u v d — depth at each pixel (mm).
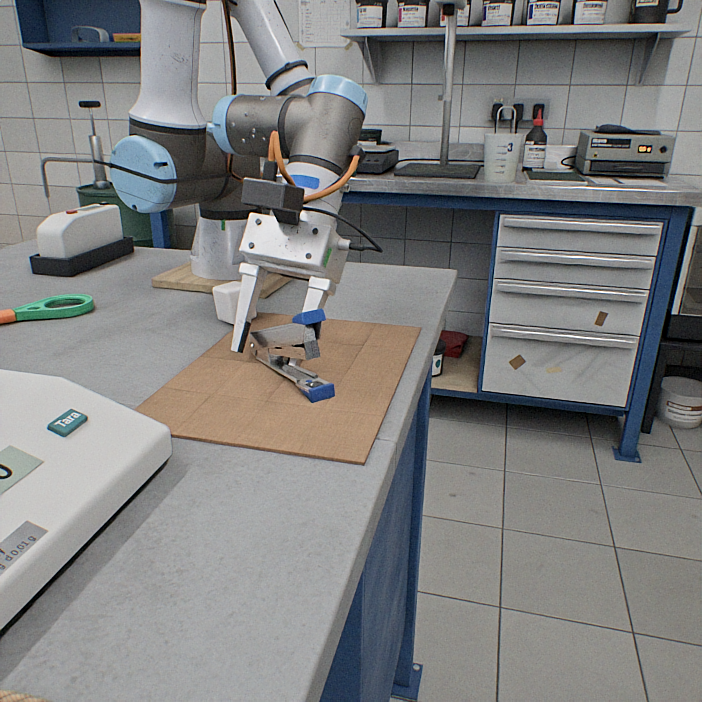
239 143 648
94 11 2601
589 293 1866
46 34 2679
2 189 3055
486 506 1825
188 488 421
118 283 880
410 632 1195
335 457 453
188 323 728
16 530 324
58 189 2976
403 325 728
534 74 2288
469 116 2398
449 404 2432
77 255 917
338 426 496
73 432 402
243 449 468
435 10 2289
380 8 2184
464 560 1610
